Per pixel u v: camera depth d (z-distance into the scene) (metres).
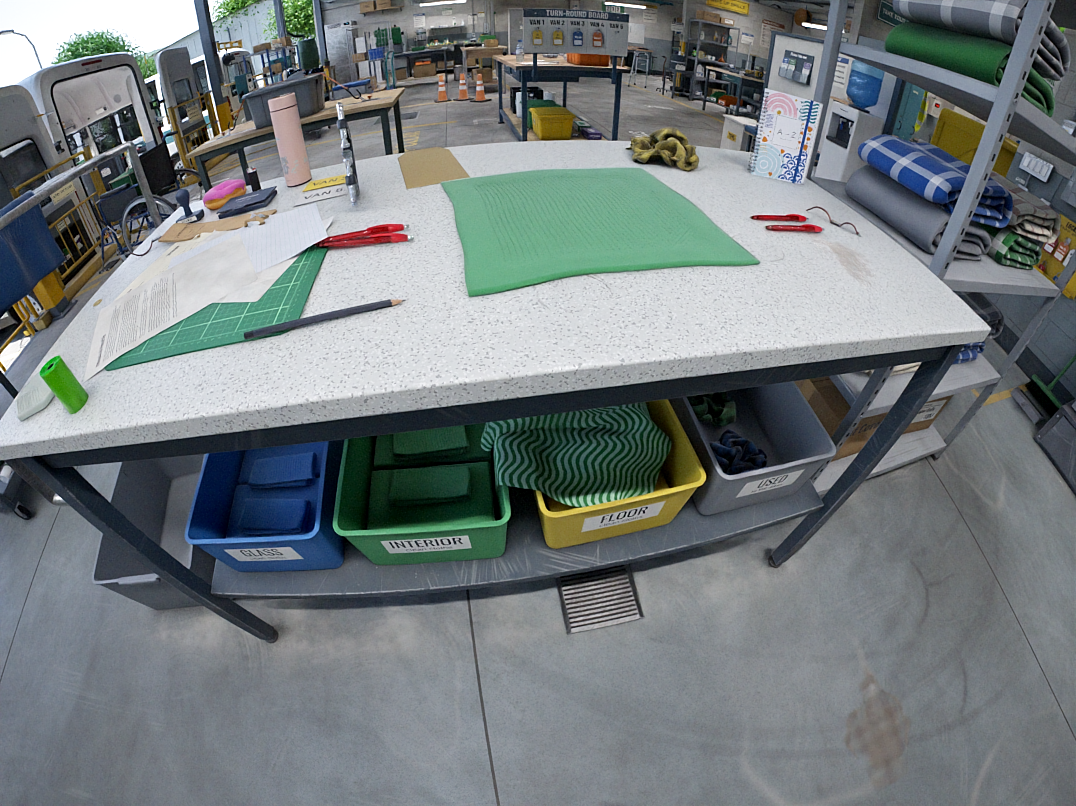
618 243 0.518
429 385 0.357
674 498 0.761
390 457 0.897
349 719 0.821
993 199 0.576
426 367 0.370
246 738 0.737
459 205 0.600
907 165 0.646
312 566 0.762
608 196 0.630
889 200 0.715
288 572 0.773
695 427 0.843
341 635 0.975
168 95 3.535
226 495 0.799
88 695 0.686
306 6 11.296
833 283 0.489
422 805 0.688
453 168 0.740
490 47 5.858
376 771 0.736
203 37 3.696
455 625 1.016
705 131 4.843
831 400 1.081
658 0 9.134
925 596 0.948
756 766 0.718
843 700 0.793
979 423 1.433
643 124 4.808
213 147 1.830
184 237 0.619
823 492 1.163
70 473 0.408
